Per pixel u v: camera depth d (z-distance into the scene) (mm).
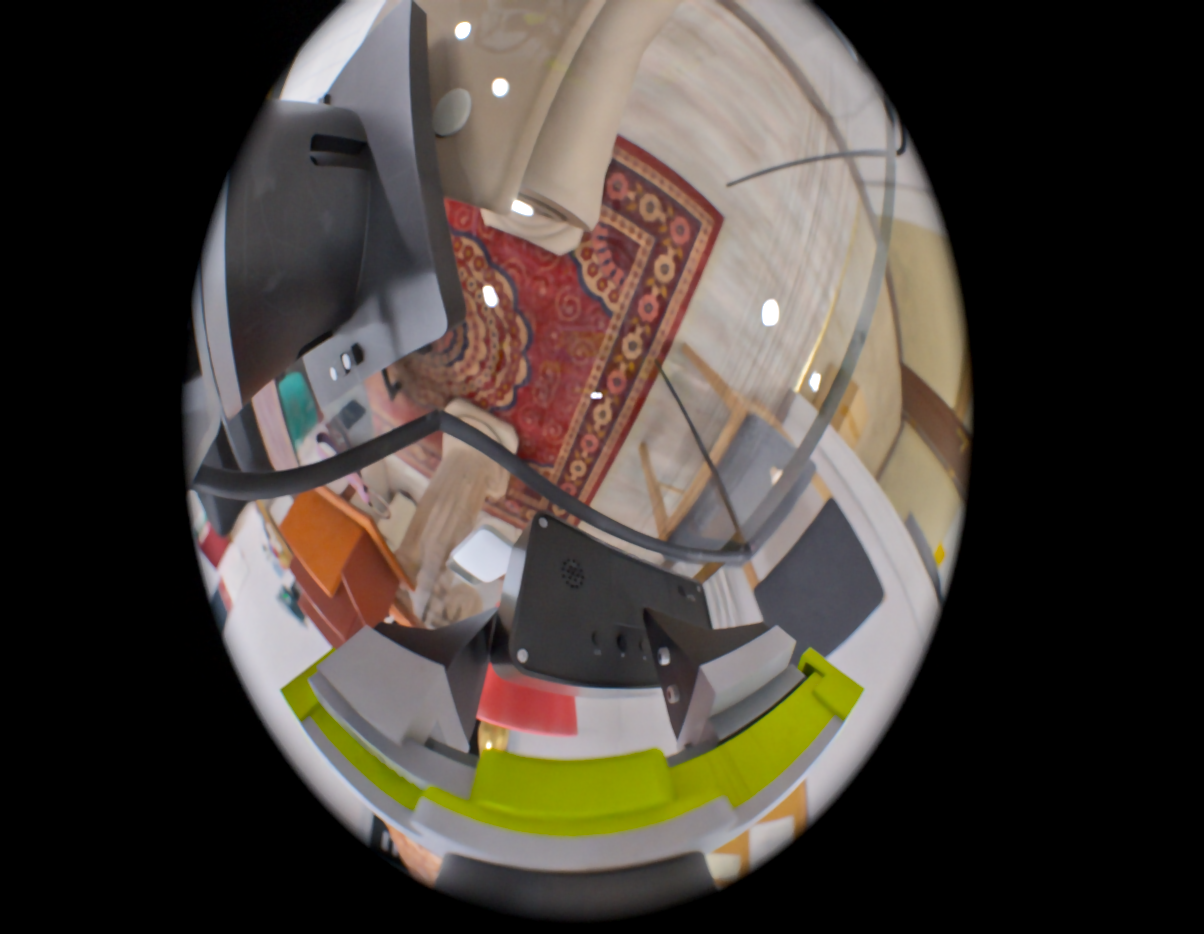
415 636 53
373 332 67
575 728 108
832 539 338
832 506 369
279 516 437
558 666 69
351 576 129
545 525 114
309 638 402
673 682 58
